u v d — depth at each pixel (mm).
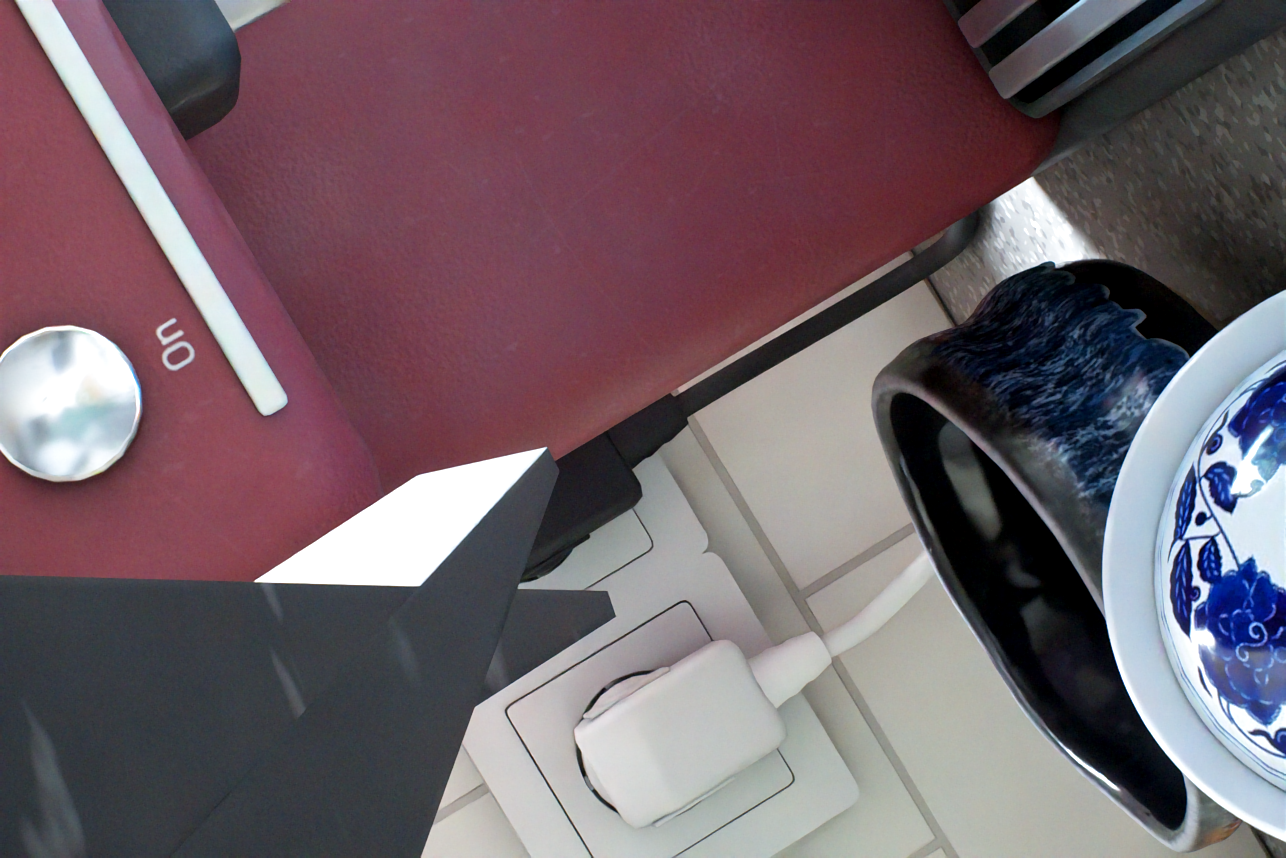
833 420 824
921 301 830
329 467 393
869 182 553
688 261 547
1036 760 824
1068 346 596
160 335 389
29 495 385
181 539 388
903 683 821
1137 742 664
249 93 539
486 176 543
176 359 389
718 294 549
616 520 803
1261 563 486
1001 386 592
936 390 601
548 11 547
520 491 164
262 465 390
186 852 134
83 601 133
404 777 149
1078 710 674
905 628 822
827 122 553
